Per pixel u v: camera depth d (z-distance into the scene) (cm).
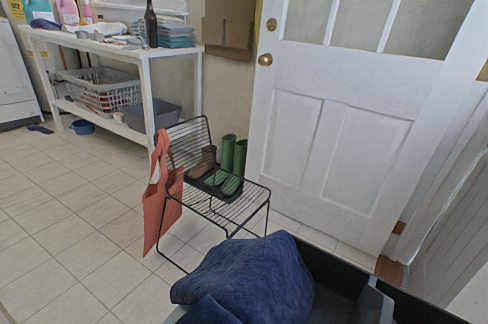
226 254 36.5
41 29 189.6
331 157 135.0
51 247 134.6
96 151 221.5
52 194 169.9
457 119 104.4
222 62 178.5
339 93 120.0
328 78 120.0
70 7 215.7
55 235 141.4
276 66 131.4
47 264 126.1
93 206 163.1
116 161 210.3
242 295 26.7
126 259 131.7
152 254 135.5
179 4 176.5
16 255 129.3
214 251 39.2
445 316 28.9
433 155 113.7
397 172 119.7
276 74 133.1
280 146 149.6
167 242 143.1
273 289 29.3
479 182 98.3
